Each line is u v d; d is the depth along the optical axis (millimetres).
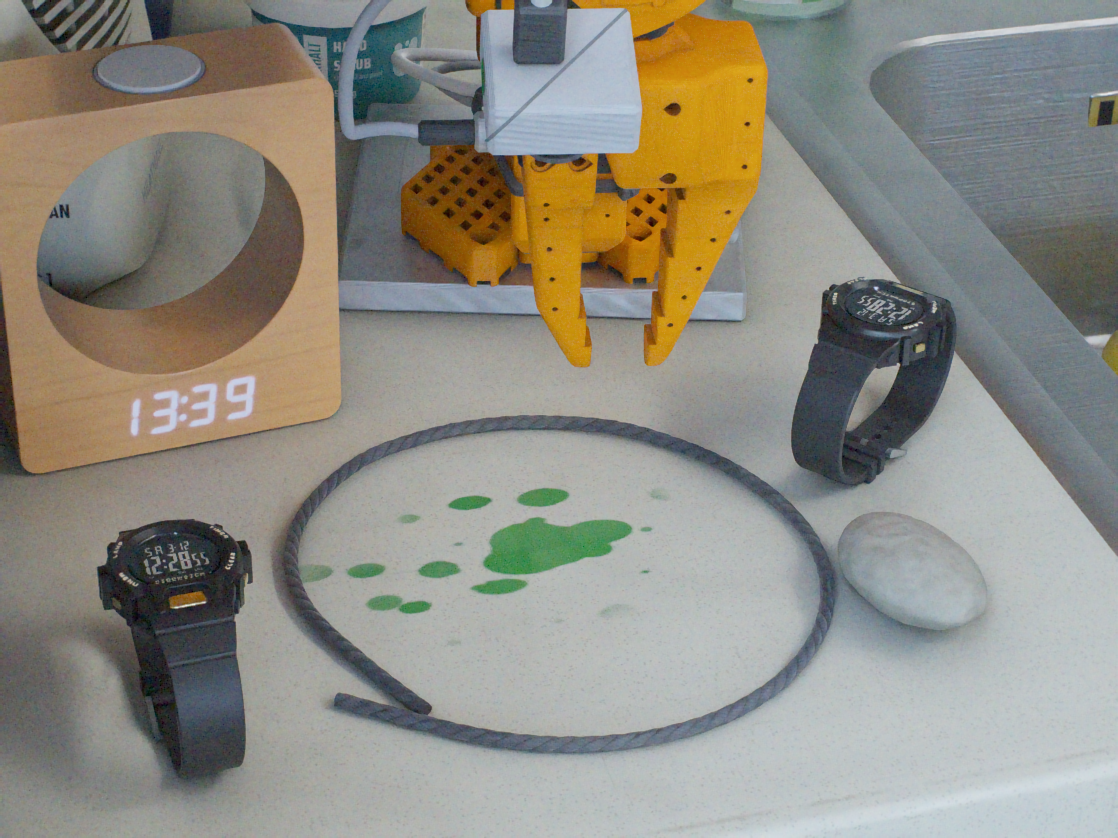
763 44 1117
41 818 694
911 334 809
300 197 813
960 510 827
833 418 806
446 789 708
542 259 708
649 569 796
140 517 813
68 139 772
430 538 807
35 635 761
